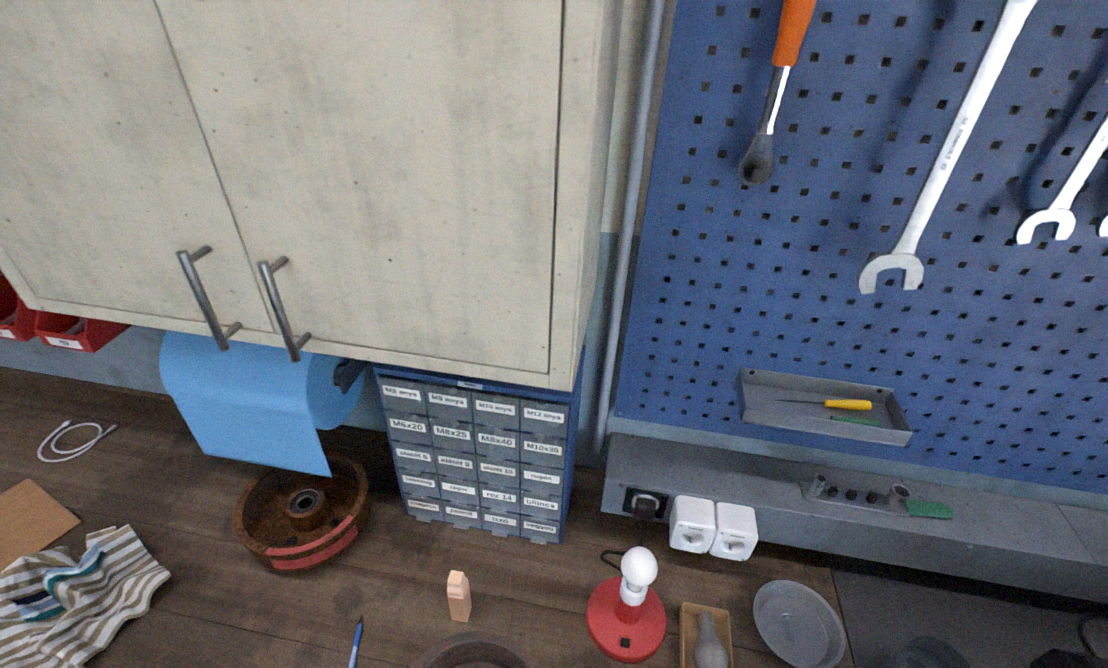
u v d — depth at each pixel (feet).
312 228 1.875
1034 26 1.751
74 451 3.819
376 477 3.744
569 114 1.478
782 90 1.898
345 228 1.849
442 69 1.468
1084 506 3.035
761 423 2.627
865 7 1.803
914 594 3.196
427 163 1.645
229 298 2.163
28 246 2.199
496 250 1.788
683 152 2.202
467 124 1.548
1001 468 2.895
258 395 2.696
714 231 2.384
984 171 2.036
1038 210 1.972
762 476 3.132
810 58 1.978
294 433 2.837
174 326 2.331
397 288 1.967
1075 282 2.224
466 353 2.101
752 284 2.507
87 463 3.754
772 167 2.048
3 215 2.119
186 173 1.834
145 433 3.992
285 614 2.976
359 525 3.217
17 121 1.835
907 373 2.643
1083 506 3.036
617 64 2.096
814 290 2.466
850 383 2.735
